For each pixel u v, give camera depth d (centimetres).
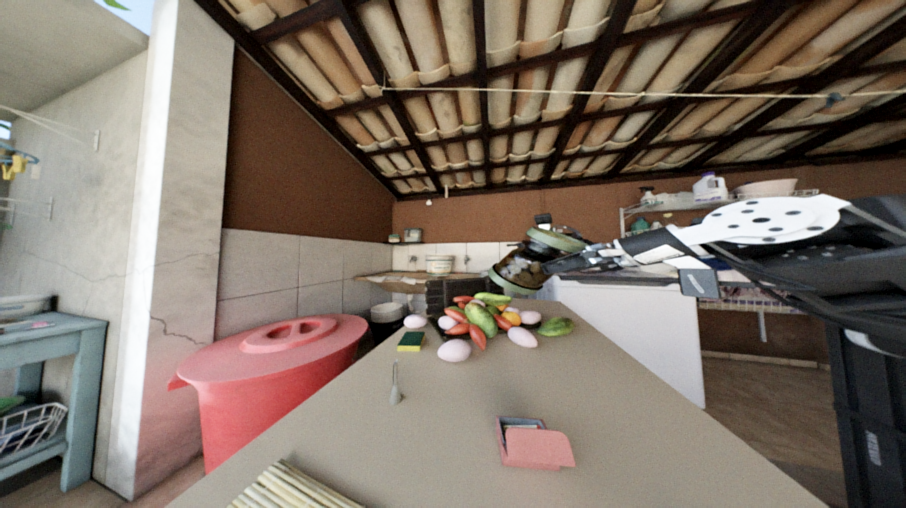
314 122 117.7
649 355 89.8
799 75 87.9
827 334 27.6
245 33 80.9
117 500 55.9
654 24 76.4
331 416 26.9
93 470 61.8
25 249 89.1
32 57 71.7
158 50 66.9
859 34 75.1
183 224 65.9
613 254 21.1
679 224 141.0
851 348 25.8
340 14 71.1
